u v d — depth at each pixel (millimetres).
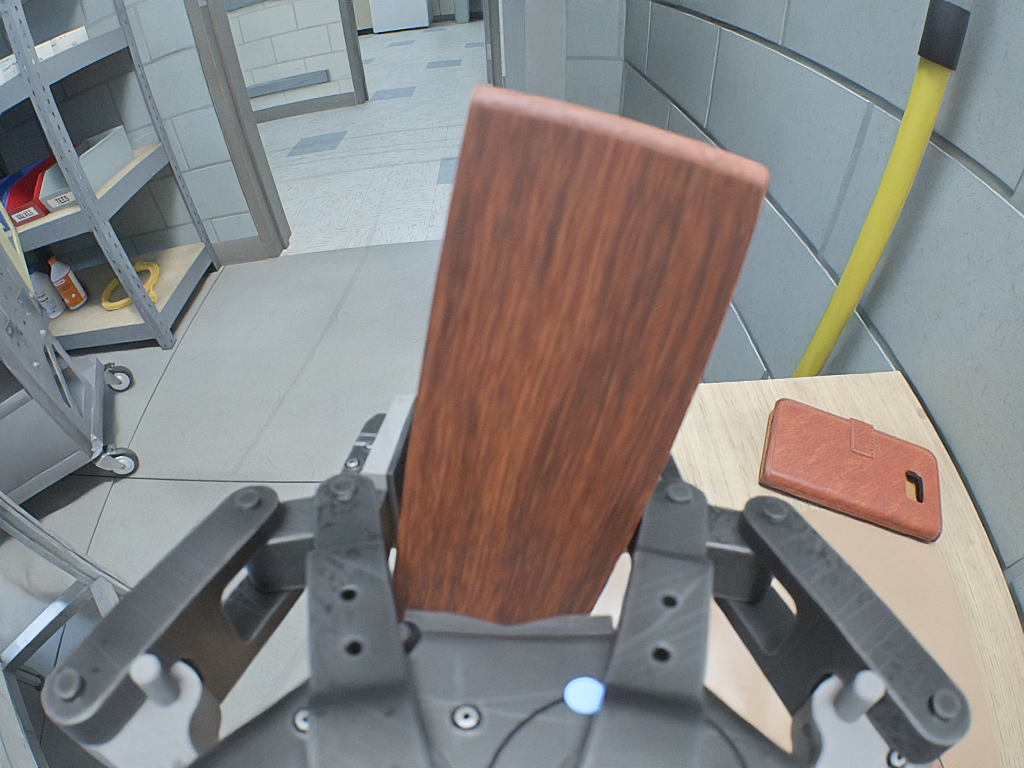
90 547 894
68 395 922
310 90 2847
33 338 823
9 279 765
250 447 1095
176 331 1417
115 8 895
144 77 1080
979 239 259
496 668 58
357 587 62
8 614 740
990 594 218
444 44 4432
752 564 81
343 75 2796
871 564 253
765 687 215
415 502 89
